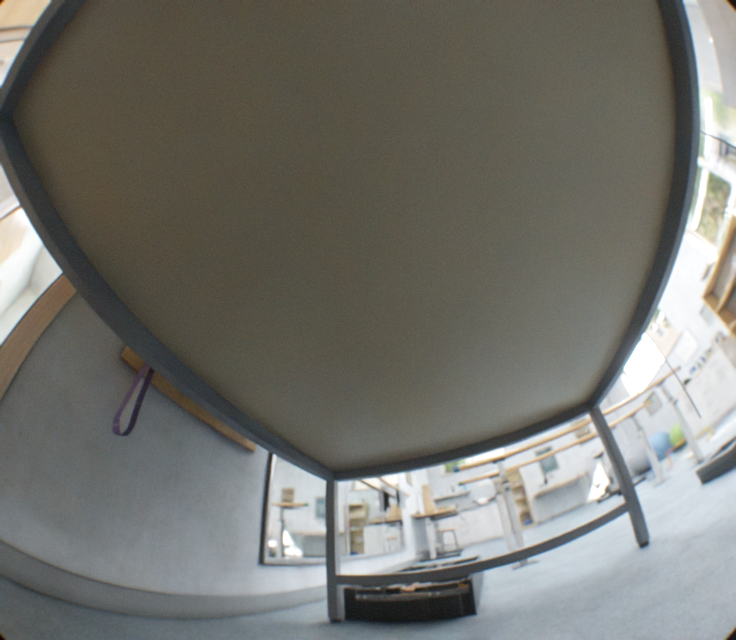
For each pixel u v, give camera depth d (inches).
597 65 6.44
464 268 16.03
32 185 6.98
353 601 26.12
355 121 10.18
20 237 45.34
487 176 12.05
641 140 8.80
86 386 18.24
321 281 16.18
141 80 6.62
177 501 23.89
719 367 54.46
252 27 6.36
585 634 5.41
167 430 27.50
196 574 19.66
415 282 16.61
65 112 5.65
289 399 25.10
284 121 9.88
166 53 6.09
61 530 8.18
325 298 17.07
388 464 40.39
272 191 12.20
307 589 35.15
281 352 20.35
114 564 11.28
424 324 19.13
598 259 15.57
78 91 5.23
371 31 7.14
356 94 9.29
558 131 9.85
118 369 23.22
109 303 14.36
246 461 39.66
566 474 180.18
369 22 6.81
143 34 4.77
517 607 17.19
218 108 8.88
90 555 9.46
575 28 5.24
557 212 13.26
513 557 23.15
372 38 7.39
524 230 14.21
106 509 14.47
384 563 72.75
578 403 33.59
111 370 22.18
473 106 9.57
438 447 37.05
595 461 166.88
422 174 12.07
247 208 12.65
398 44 7.60
